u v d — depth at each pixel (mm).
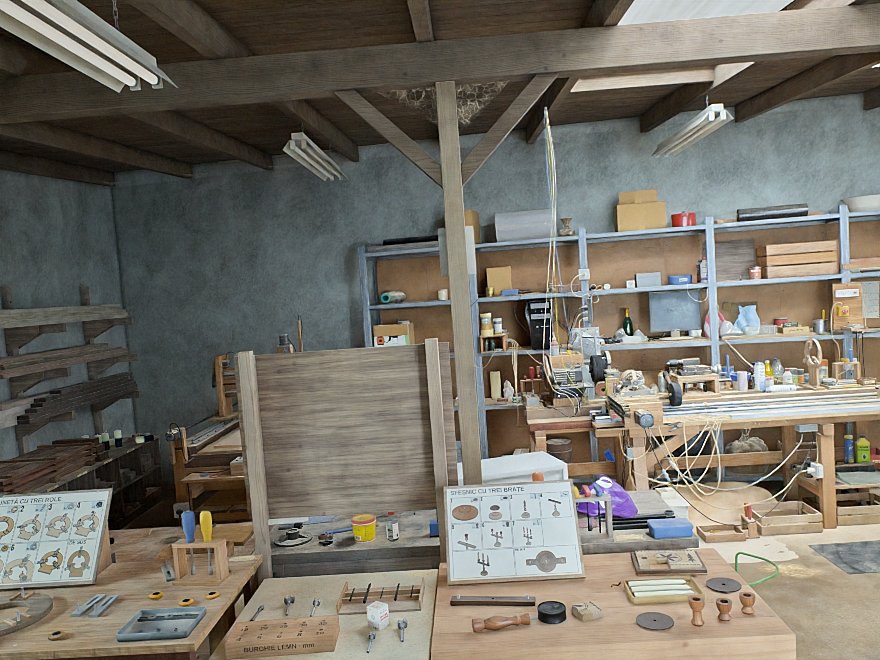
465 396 2886
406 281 6461
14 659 1882
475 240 6056
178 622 1982
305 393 2580
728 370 5138
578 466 5319
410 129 5758
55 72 3116
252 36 3025
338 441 2587
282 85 2818
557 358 5056
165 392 7106
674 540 2502
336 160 6541
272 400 2586
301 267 6696
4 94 2859
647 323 6043
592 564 2335
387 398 2570
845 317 5321
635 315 6059
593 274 6106
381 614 2024
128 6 2566
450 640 1898
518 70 2782
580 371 4909
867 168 5624
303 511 2610
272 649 1917
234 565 2393
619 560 2352
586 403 5080
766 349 5860
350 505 2602
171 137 5315
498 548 2275
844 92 5519
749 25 2740
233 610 2651
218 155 6415
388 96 4431
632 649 1822
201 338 6975
